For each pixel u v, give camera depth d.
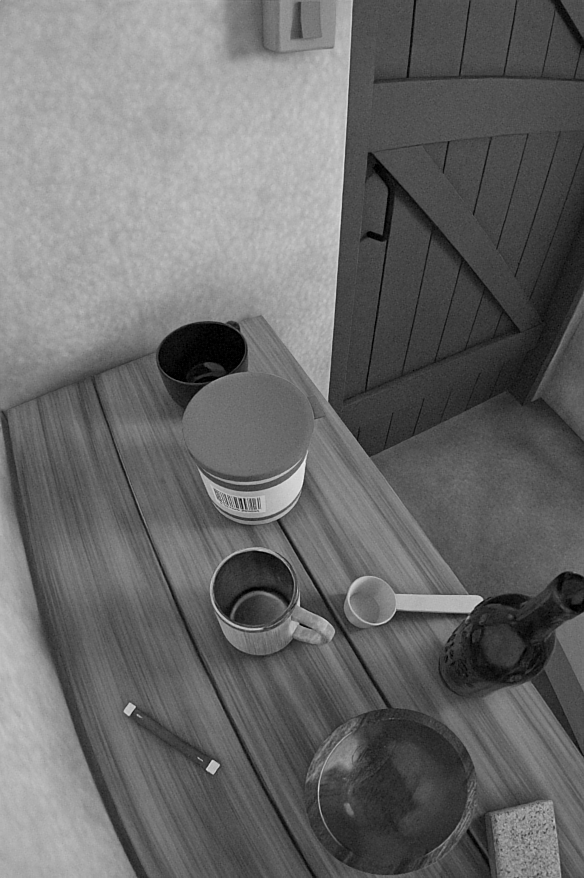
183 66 0.491
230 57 0.507
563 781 0.392
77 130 0.489
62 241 0.579
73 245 0.590
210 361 0.726
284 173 0.662
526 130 0.870
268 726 0.446
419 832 0.355
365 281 1.019
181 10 0.440
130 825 0.378
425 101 0.729
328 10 0.471
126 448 0.656
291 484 0.541
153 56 0.467
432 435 1.698
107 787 0.401
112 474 0.630
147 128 0.528
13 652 0.395
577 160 1.040
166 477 0.628
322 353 0.993
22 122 0.450
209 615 0.519
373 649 0.494
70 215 0.560
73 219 0.565
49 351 0.684
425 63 0.697
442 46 0.682
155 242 0.648
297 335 0.921
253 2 0.465
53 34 0.398
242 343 0.665
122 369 0.747
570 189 1.110
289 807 0.396
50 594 0.526
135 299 0.698
